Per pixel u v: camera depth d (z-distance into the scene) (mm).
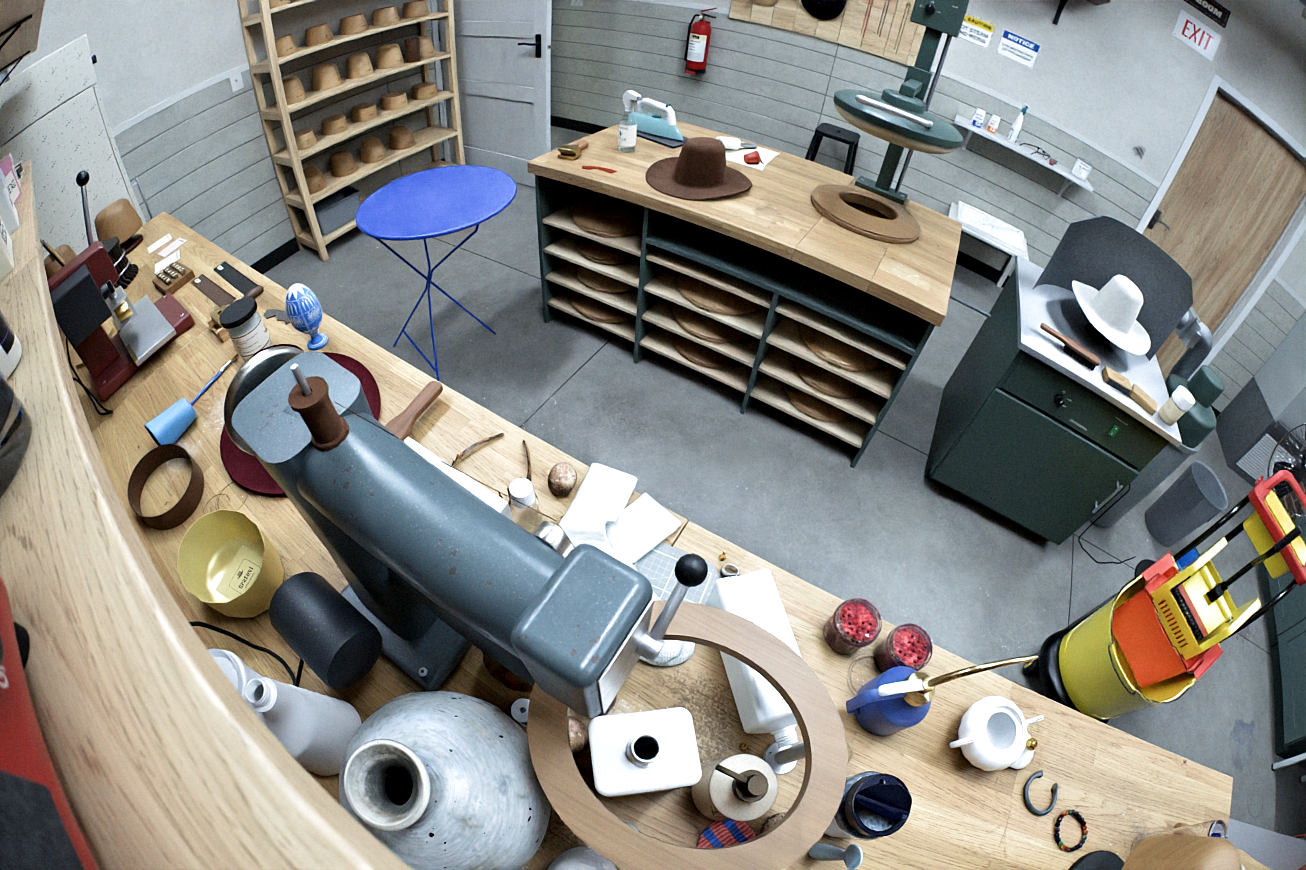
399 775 446
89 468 128
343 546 425
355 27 1918
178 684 96
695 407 2129
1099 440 1437
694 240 1793
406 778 450
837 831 452
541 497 750
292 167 2272
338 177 2450
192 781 81
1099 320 1397
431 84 2621
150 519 569
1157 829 468
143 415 722
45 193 751
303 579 483
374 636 490
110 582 106
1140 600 1255
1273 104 1306
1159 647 1173
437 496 328
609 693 319
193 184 1745
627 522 730
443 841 315
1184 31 1436
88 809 61
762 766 444
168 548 582
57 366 156
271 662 528
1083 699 1267
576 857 402
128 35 950
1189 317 1429
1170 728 1372
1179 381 1509
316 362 382
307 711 400
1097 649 1224
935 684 499
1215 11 1213
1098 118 2144
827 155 3286
